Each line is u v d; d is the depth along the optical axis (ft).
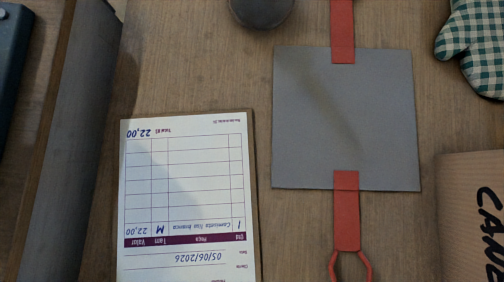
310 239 1.211
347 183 1.235
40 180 1.102
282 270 1.189
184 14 1.386
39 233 1.121
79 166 1.332
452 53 1.295
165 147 1.260
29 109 1.032
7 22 1.018
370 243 1.209
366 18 1.389
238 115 1.287
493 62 1.277
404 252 1.204
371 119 1.289
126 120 1.279
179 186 1.231
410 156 1.261
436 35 1.375
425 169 1.265
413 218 1.228
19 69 1.036
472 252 1.030
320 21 1.384
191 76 1.332
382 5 1.401
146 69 1.337
